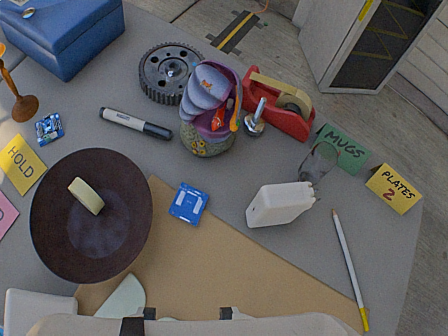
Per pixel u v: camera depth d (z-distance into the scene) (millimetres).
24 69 475
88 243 371
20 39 448
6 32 466
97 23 463
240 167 465
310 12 1566
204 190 438
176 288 372
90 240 374
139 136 457
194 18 1702
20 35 435
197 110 359
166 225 406
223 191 443
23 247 351
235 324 165
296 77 1627
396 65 1444
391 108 1695
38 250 312
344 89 1599
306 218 448
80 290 345
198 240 405
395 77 1856
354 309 396
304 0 1667
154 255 385
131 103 481
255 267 402
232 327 161
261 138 495
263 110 490
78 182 349
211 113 426
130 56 526
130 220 395
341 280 414
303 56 1723
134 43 542
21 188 382
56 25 410
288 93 462
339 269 421
